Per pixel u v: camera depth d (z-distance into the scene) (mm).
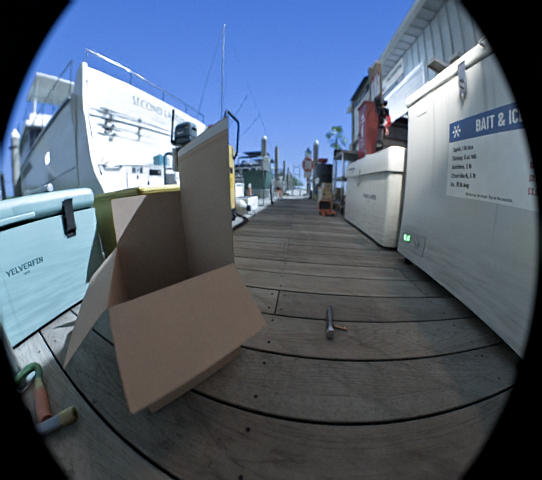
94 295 243
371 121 1858
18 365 152
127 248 444
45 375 204
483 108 265
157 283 532
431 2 1227
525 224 173
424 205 650
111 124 2567
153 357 179
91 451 141
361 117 2010
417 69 2288
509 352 206
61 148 2042
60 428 140
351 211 1843
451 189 468
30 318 269
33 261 296
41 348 256
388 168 953
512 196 211
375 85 1825
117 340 167
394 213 1001
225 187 319
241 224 1763
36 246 308
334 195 3529
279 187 7557
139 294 487
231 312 272
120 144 2879
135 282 474
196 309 248
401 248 859
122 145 2934
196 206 448
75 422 166
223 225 350
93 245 549
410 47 2283
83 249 501
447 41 1344
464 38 1020
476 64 242
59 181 2280
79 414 182
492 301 271
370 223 1304
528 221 164
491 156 270
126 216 429
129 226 440
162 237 525
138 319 197
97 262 570
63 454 110
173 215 543
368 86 2103
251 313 287
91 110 2054
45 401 148
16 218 231
